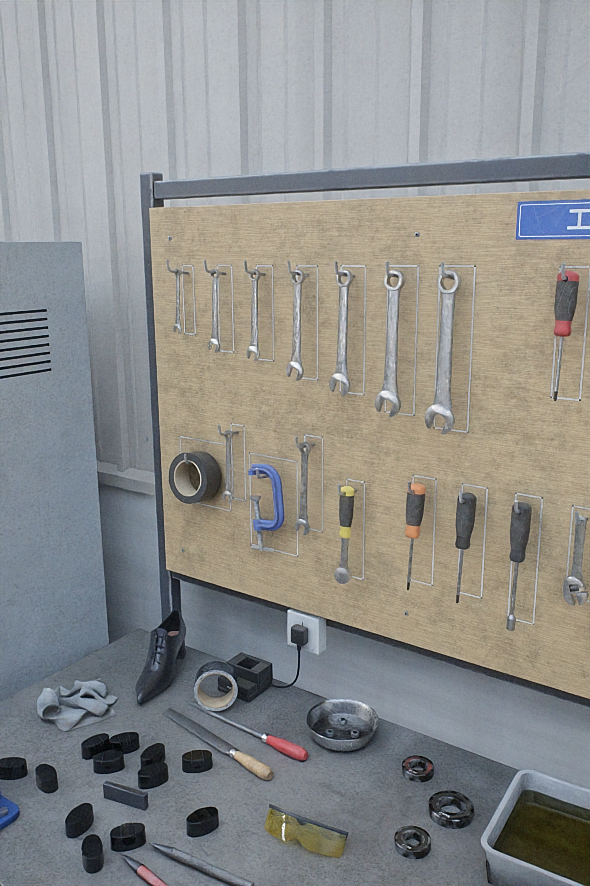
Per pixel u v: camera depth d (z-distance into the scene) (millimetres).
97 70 2017
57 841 1361
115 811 1433
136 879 1278
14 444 1843
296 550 1716
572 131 1413
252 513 1768
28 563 1920
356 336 1525
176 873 1290
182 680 1863
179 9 1850
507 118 1473
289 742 1588
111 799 1461
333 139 1688
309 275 1559
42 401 1892
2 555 1856
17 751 1605
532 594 1421
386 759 1573
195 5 1824
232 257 1660
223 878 1265
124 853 1333
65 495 1986
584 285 1265
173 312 1786
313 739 1638
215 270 1645
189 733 1661
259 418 1703
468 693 1748
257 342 1615
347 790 1484
